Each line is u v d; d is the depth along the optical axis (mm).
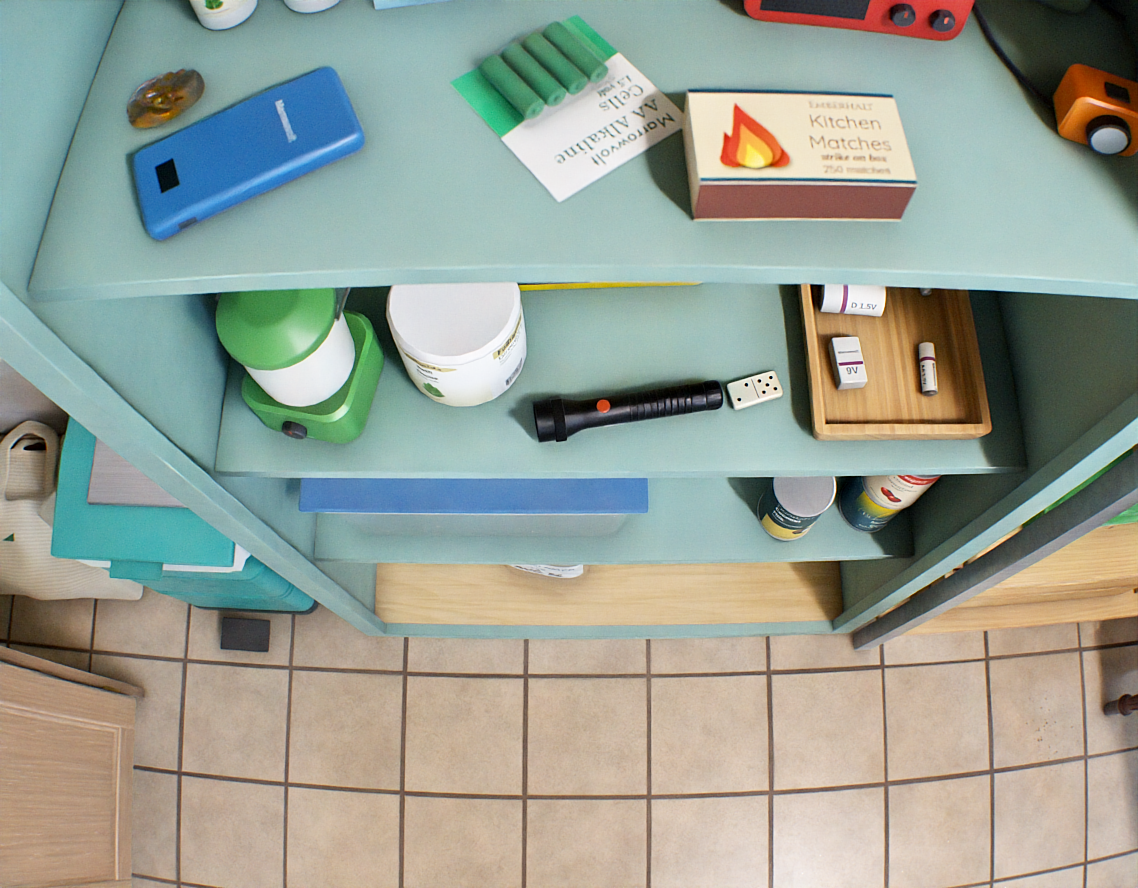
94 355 605
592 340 866
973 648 1524
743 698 1516
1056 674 1497
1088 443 661
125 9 593
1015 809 1417
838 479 1172
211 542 1140
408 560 1155
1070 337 720
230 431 847
